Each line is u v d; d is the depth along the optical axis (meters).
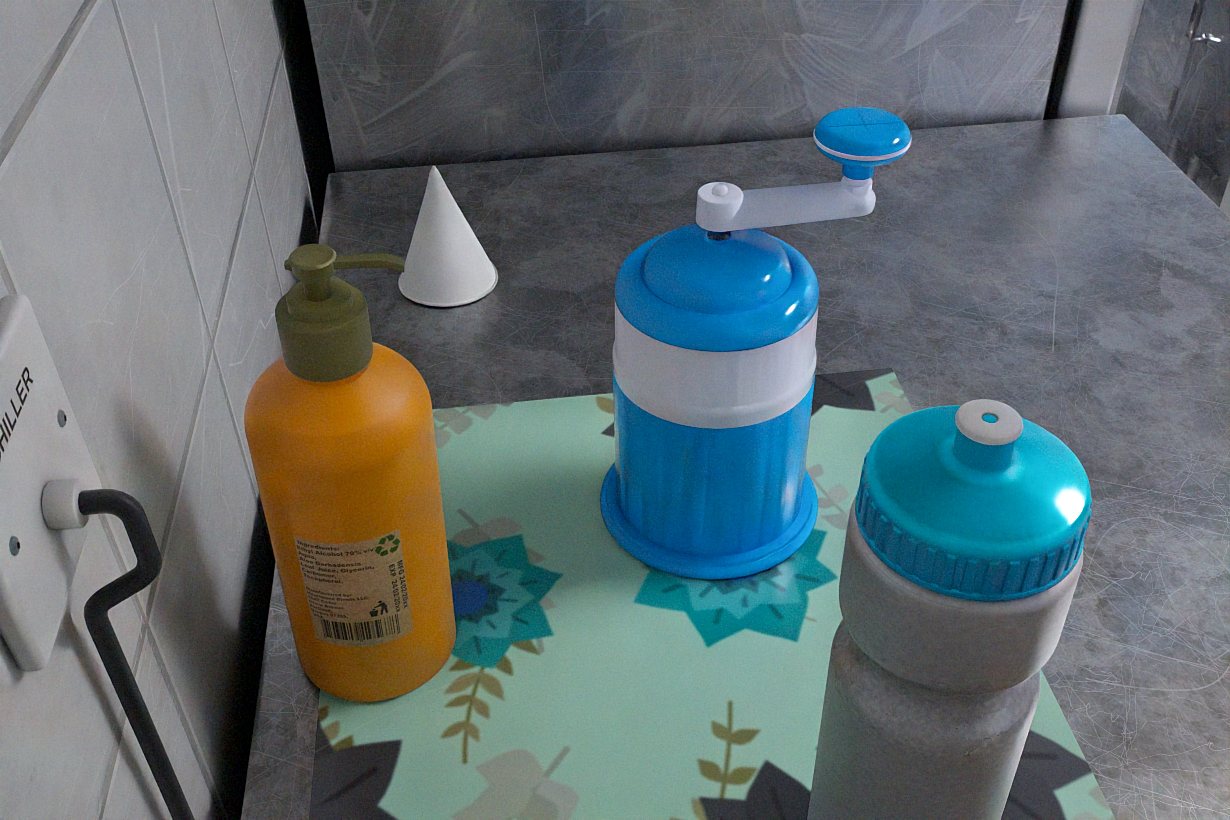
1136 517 0.684
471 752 0.570
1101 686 0.593
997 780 0.420
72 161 0.468
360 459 0.496
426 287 0.858
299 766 0.567
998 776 0.419
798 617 0.630
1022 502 0.354
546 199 0.979
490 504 0.701
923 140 1.046
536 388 0.787
